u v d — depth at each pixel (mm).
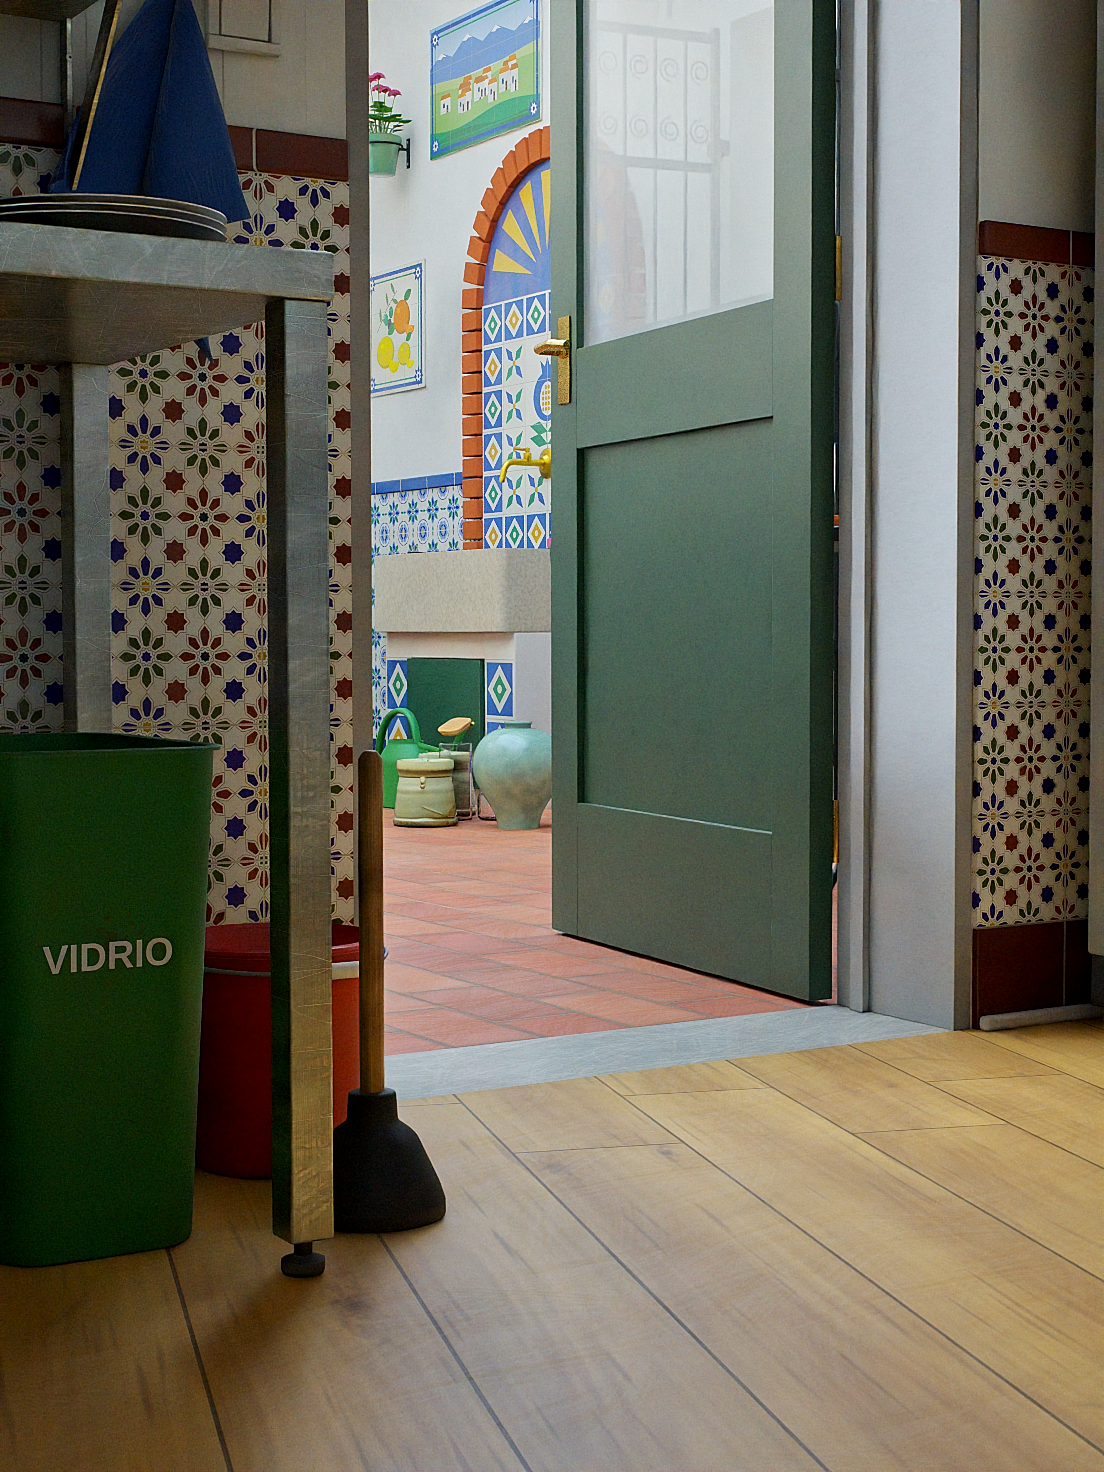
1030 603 3037
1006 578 3013
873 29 3094
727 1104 2547
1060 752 3078
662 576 3605
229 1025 2182
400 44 8006
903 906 3091
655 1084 2660
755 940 3338
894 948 3110
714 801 3468
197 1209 2090
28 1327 1737
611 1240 1982
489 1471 1439
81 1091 1900
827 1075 2712
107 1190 1920
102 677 2285
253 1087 2187
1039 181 3024
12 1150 1884
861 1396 1578
